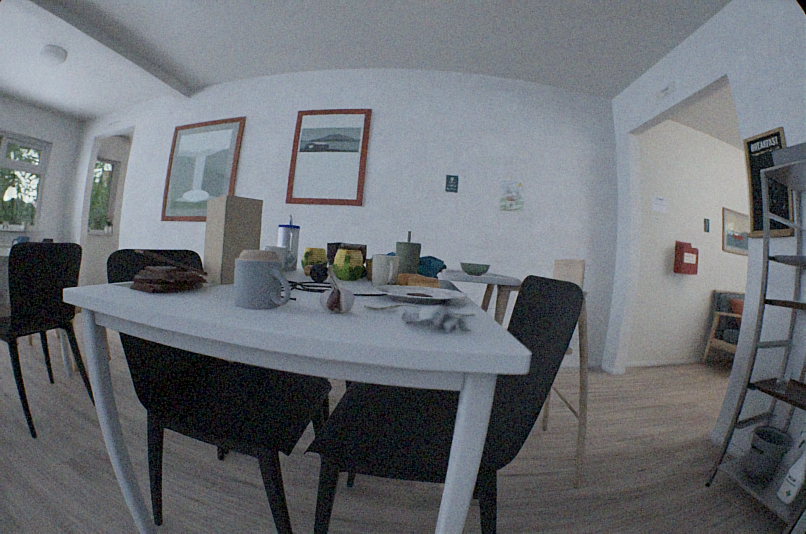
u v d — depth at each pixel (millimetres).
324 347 354
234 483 893
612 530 683
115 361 1608
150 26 1454
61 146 2511
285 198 2566
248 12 1580
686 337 2363
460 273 1426
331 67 2440
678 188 2300
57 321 898
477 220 2468
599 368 2421
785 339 712
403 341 371
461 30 1818
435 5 1578
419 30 1871
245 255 474
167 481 788
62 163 2599
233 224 724
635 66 1701
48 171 2392
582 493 913
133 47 1635
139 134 2655
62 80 1674
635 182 2155
